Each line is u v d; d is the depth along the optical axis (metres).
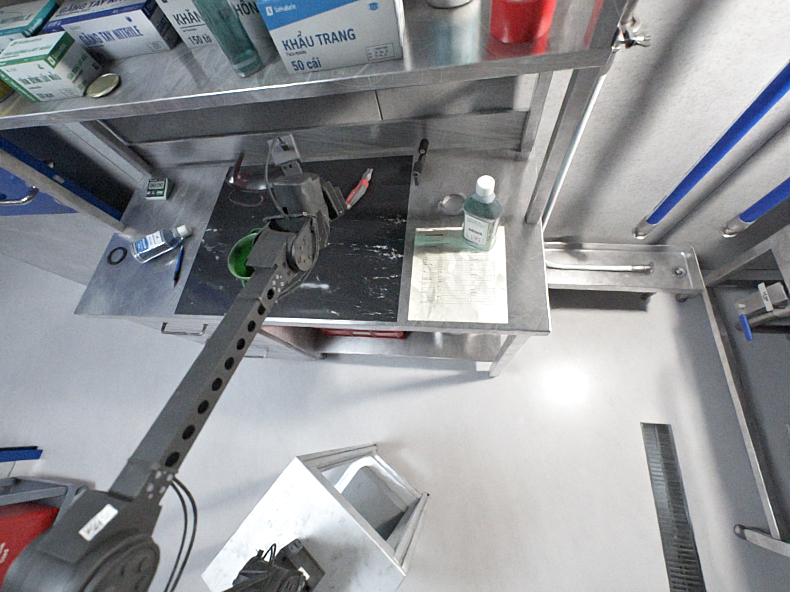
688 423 1.321
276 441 1.571
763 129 0.805
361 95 0.816
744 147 0.857
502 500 1.325
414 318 0.743
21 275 2.336
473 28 0.481
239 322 0.391
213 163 1.068
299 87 0.507
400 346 1.446
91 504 0.274
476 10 0.497
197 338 1.259
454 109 0.829
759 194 1.006
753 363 1.365
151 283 0.918
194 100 0.545
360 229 0.867
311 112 0.875
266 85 0.513
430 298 0.755
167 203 1.038
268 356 1.525
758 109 0.649
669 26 0.626
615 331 1.507
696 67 0.689
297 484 0.740
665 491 1.336
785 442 1.245
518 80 0.747
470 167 0.887
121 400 1.802
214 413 1.681
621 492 1.270
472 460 1.400
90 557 0.247
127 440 1.703
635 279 1.289
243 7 0.529
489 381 1.514
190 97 0.541
